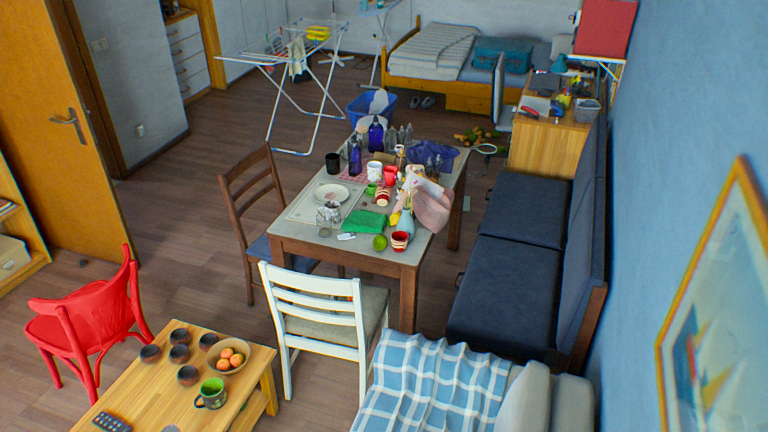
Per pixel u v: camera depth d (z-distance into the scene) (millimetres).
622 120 2737
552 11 5708
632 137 2284
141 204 4020
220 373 2182
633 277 1675
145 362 2233
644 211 1714
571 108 3666
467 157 3098
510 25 5933
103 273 3375
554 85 3946
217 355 2275
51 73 2686
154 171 4424
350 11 6474
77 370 2317
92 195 3131
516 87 5032
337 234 2489
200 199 4075
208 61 5747
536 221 3096
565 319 2185
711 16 1372
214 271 3389
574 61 5137
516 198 3299
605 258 2349
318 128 5087
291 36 6933
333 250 2412
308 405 2580
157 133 4581
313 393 2636
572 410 1693
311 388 2661
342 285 2008
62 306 2017
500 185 3420
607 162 3021
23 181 3292
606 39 3108
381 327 2995
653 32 2298
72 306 2047
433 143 3106
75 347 2195
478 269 2752
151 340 2572
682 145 1399
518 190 3367
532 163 3663
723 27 1241
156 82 4452
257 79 6145
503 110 4313
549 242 2943
